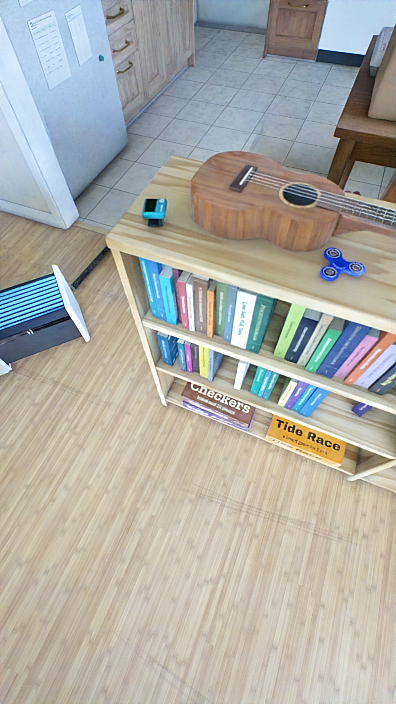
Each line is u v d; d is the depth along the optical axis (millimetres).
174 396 1316
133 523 1161
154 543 1129
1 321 1316
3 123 1495
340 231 550
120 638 1004
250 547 1116
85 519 1171
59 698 940
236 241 587
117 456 1280
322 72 2942
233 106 2667
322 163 2236
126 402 1393
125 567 1096
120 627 1017
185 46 2823
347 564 1085
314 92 2755
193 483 1223
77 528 1158
